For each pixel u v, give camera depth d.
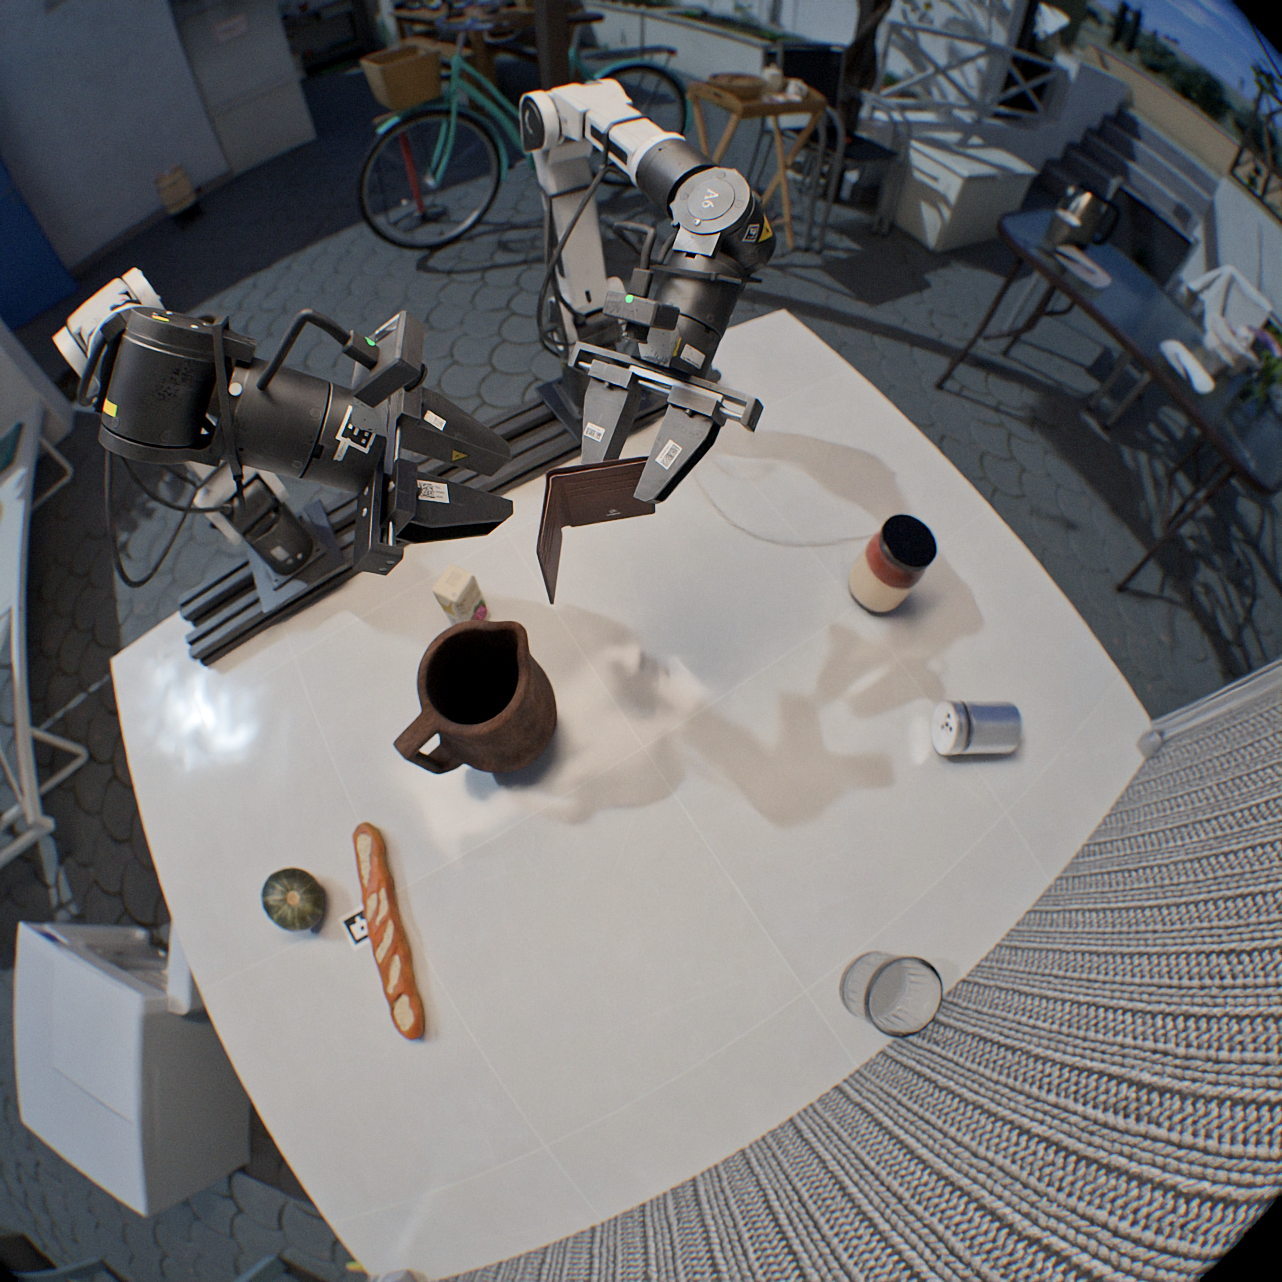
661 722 0.672
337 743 0.666
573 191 0.538
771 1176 0.390
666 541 0.769
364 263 2.342
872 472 0.814
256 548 0.646
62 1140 0.569
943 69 1.932
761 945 0.567
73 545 1.745
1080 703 0.659
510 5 2.636
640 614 0.727
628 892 0.596
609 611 0.730
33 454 1.566
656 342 0.368
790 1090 0.496
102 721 1.454
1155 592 1.565
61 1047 0.676
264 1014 0.528
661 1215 0.405
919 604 0.725
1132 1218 0.107
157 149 2.526
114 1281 0.569
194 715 0.680
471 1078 0.510
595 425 0.422
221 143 2.855
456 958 0.567
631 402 0.419
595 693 0.688
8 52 0.949
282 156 3.203
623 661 0.703
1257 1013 0.154
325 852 0.612
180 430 0.237
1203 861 0.337
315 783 0.646
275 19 2.258
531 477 0.808
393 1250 0.406
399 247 2.234
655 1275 0.306
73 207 2.399
